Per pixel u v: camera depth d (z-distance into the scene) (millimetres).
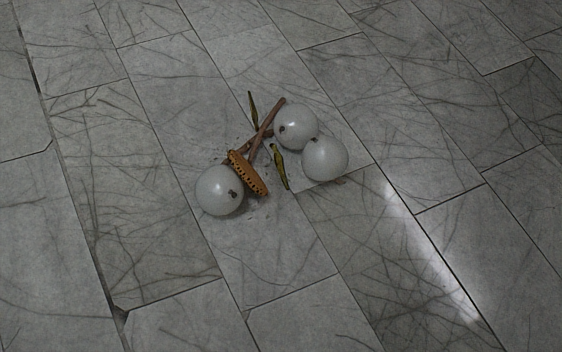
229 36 1324
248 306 900
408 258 947
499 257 938
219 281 931
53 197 1042
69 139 1131
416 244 965
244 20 1360
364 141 1120
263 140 1127
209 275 938
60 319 887
